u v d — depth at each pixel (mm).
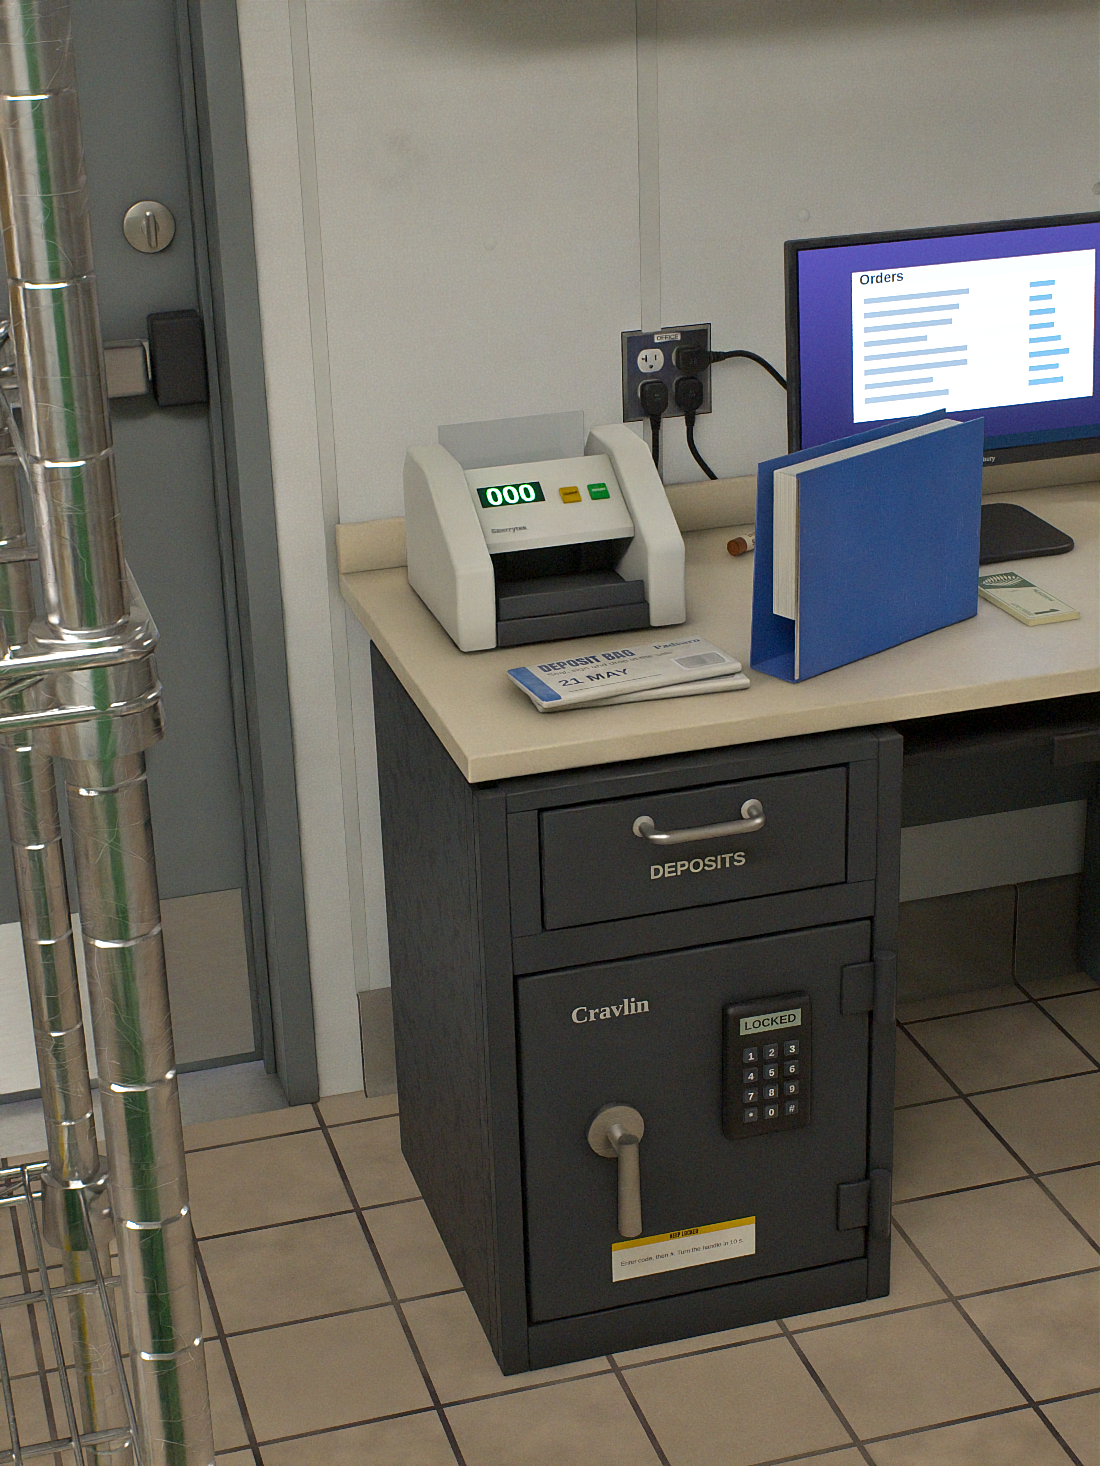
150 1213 806
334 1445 2730
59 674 731
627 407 3168
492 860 2588
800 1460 2682
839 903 2728
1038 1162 3203
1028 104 3178
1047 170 3219
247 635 3158
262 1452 2723
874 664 2764
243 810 3316
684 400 3159
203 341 3054
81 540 720
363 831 3282
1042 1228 3067
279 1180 3221
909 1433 2719
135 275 3041
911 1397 2774
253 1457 2716
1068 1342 2857
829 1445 2703
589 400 3155
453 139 2986
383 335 3049
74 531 719
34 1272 3049
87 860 760
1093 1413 2739
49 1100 1257
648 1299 2847
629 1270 2823
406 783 2902
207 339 3065
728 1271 2864
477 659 2817
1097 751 2798
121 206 3006
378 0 2903
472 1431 2744
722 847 2656
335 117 2937
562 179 3042
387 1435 2742
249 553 3088
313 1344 2898
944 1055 3459
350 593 3059
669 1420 2751
